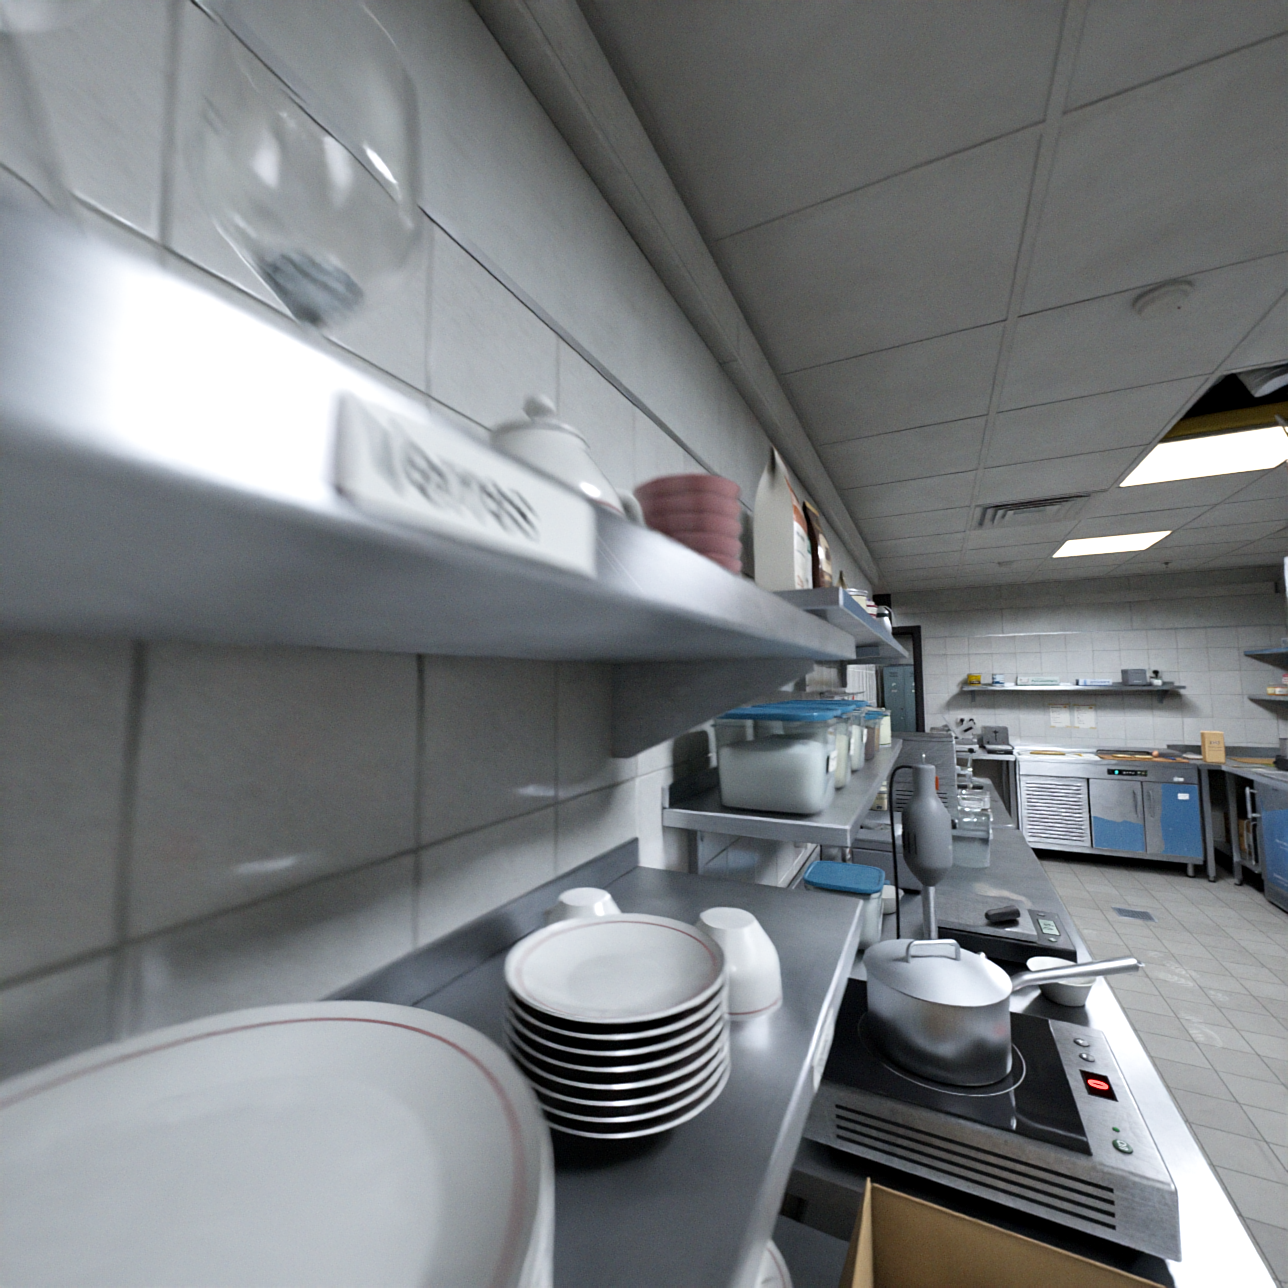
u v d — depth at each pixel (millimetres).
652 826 902
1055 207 1149
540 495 146
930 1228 592
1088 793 5284
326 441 96
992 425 2126
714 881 762
